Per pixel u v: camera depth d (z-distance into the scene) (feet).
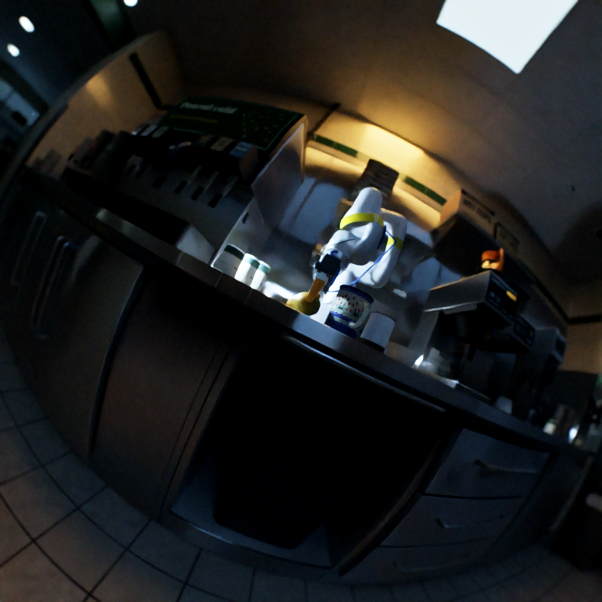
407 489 1.401
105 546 0.605
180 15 1.884
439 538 1.188
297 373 3.688
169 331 1.515
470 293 2.503
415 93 3.295
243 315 1.558
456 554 1.115
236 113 2.420
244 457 1.592
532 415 2.044
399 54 2.481
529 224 4.374
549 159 2.300
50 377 1.274
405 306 3.616
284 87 4.612
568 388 2.733
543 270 4.489
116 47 2.059
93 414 1.296
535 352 2.862
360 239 1.761
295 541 1.438
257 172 2.410
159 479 1.332
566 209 2.847
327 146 4.603
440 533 1.201
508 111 2.195
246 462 1.555
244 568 1.250
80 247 1.464
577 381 2.504
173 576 0.744
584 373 2.348
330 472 2.154
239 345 1.530
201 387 1.478
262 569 1.282
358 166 4.533
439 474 1.315
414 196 4.487
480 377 3.134
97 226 1.617
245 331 1.544
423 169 4.648
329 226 4.306
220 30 2.685
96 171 3.049
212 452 2.645
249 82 4.682
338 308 1.627
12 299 1.332
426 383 1.341
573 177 2.012
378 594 1.043
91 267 1.443
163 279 1.565
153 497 1.291
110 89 2.677
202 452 1.817
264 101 4.826
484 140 3.334
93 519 0.793
